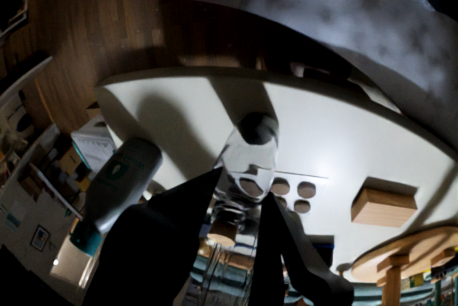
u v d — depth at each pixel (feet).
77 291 7.231
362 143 0.415
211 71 0.439
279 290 0.272
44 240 5.208
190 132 0.580
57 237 6.233
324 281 0.167
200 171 0.725
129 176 0.564
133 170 0.581
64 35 1.945
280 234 0.279
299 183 0.611
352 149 0.443
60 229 6.501
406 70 0.282
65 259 9.791
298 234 0.268
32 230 4.456
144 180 0.615
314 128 0.442
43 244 5.098
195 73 0.432
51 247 5.331
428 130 0.367
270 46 2.110
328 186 0.583
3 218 2.561
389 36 0.237
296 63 2.200
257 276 0.282
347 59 0.366
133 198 0.568
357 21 0.258
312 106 0.397
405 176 0.420
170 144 0.652
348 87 0.432
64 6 1.145
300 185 0.613
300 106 0.408
